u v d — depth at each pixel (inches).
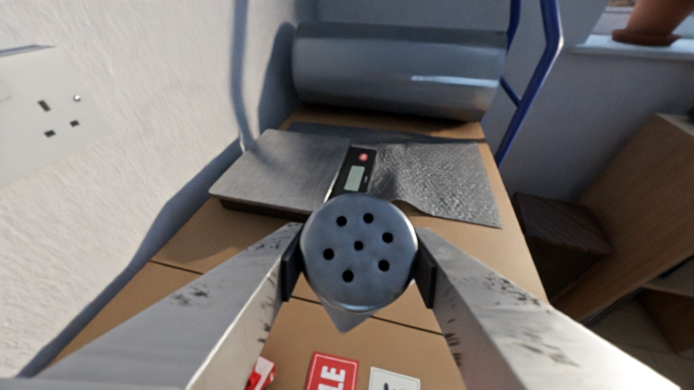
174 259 13.91
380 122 27.32
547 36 19.02
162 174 15.10
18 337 10.05
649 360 35.87
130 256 14.01
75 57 10.28
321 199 15.08
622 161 33.22
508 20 29.85
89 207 11.67
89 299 12.34
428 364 10.33
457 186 19.16
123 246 13.53
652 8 27.49
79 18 10.21
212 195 15.65
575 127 35.63
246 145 23.14
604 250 30.11
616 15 32.91
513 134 23.72
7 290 9.51
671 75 29.65
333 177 16.65
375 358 10.46
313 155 18.59
